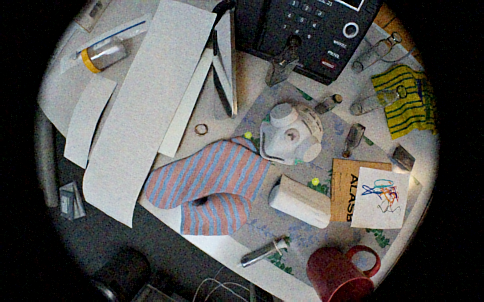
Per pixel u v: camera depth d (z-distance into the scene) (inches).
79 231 46.49
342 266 9.53
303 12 9.94
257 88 13.08
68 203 44.12
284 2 9.89
